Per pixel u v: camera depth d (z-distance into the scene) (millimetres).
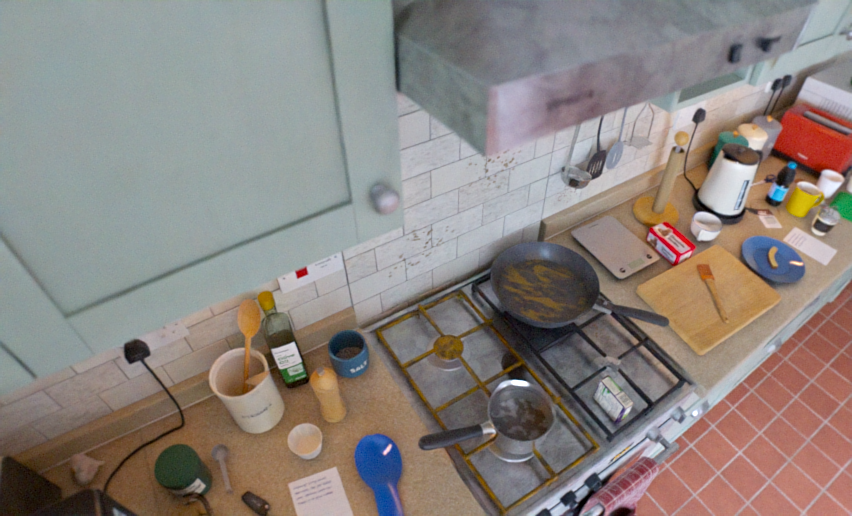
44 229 429
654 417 1057
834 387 2032
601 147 1376
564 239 1466
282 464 999
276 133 509
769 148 1722
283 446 1028
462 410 1103
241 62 442
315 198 588
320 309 1172
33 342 482
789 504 1689
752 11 554
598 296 1207
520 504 945
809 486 1731
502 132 440
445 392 1137
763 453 1839
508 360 1193
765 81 1014
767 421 1939
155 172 461
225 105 460
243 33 426
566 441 1038
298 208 584
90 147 411
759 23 558
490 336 1246
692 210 1552
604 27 463
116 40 372
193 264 545
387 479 968
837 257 1379
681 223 1507
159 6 374
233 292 597
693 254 1407
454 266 1348
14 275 430
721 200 1467
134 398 1023
